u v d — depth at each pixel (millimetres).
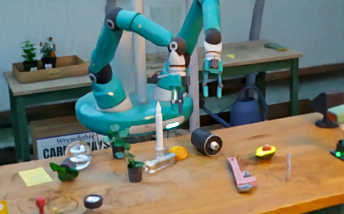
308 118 2673
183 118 2776
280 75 5311
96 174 2200
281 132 2524
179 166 2238
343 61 5502
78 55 4568
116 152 2317
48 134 3958
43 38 4396
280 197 1961
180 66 2286
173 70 2284
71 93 3820
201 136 2325
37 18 4290
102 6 4412
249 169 2183
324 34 5292
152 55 4421
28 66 3934
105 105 2689
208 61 2397
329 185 2025
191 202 1958
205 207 1920
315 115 2707
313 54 5351
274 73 5276
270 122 2646
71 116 4290
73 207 1958
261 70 4248
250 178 2047
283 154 2300
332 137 2442
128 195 2026
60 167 2094
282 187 2030
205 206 1927
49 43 4044
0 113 4546
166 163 2234
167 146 2432
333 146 2351
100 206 1899
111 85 2688
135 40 2725
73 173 2094
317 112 2745
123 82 2954
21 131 3759
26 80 3836
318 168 2161
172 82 2281
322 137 2447
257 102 4526
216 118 4426
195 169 2206
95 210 1932
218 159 2284
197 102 3640
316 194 1967
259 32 4963
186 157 2316
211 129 4699
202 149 2316
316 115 2706
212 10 2510
